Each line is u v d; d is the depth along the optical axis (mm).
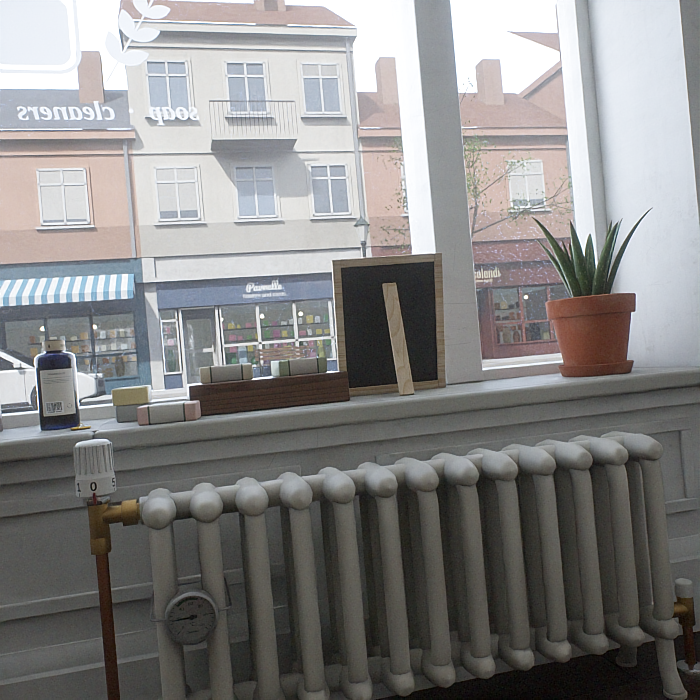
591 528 965
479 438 1128
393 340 1187
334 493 881
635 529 1040
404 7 1415
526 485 999
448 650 911
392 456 1085
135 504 869
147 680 979
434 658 914
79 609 971
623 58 1403
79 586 977
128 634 986
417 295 1244
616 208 1464
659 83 1309
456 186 1373
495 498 983
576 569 1011
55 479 974
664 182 1318
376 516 942
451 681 906
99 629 982
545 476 955
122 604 991
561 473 1012
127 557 994
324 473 944
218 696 839
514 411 1129
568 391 1131
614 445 985
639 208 1393
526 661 931
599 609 964
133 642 983
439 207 1364
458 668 1090
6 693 935
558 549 953
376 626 988
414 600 1001
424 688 1076
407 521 1002
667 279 1332
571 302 1237
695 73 1247
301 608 869
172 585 833
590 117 1495
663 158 1315
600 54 1474
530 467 963
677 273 1304
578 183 1535
